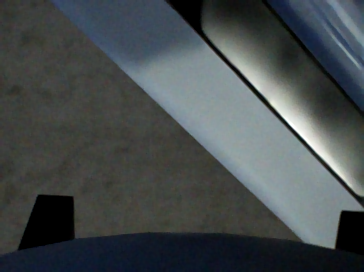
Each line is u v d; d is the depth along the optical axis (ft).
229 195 0.931
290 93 0.414
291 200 0.568
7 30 0.780
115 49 0.488
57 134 0.830
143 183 0.884
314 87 0.416
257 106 0.530
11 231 0.842
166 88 0.507
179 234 0.208
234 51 0.395
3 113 0.802
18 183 0.830
